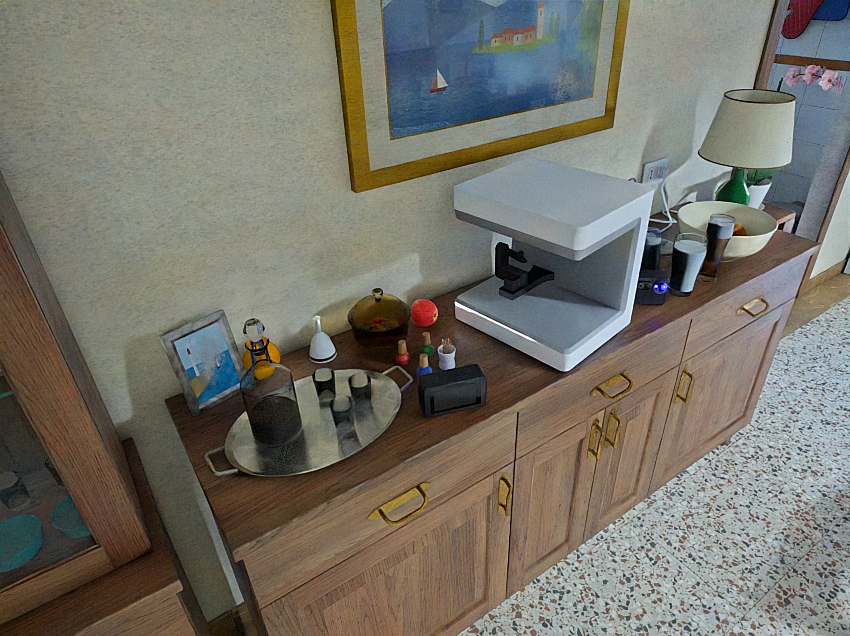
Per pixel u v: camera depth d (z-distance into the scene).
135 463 1.125
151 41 0.922
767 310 1.723
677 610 1.637
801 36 3.202
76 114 0.907
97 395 1.038
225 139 1.052
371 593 1.171
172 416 1.150
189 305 1.150
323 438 1.076
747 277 1.544
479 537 1.332
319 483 0.989
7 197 0.824
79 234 0.983
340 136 1.178
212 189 1.078
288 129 1.110
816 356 2.613
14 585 0.842
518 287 1.356
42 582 0.862
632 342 1.310
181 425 1.126
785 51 3.293
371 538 1.089
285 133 1.110
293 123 1.111
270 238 1.187
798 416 2.287
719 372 1.722
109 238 1.013
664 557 1.781
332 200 1.231
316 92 1.110
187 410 1.163
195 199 1.068
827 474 2.034
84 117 0.915
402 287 1.450
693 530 1.859
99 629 0.860
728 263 1.616
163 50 0.937
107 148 0.951
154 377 1.174
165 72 0.952
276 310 1.270
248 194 1.121
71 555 0.876
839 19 3.020
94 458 0.823
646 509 1.935
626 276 1.266
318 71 1.095
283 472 1.008
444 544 1.251
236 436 1.088
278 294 1.255
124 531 0.905
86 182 0.955
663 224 1.858
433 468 1.105
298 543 0.977
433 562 1.257
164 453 1.265
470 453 1.154
